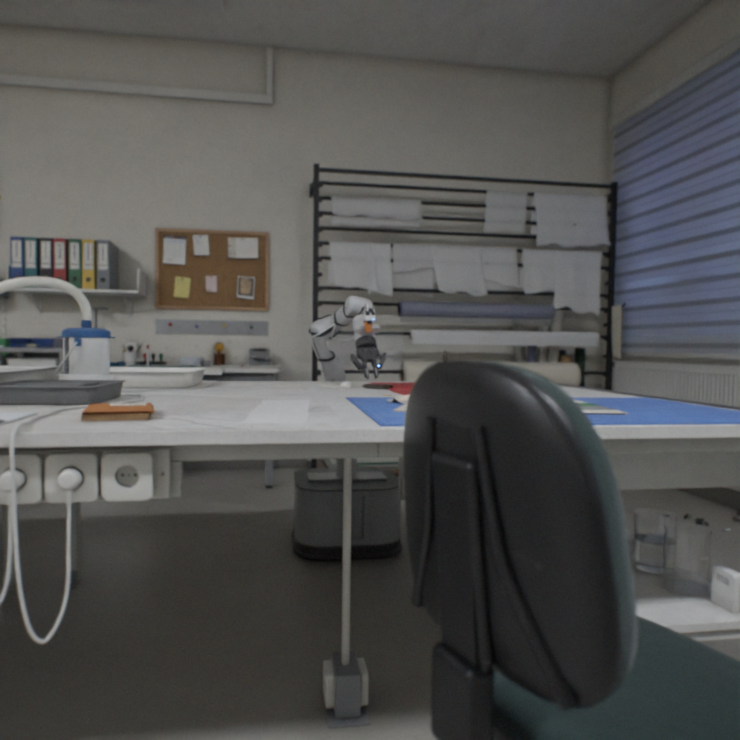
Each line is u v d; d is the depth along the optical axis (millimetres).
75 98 4200
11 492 987
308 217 4490
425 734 1434
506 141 4708
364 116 4524
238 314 4439
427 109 4598
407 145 4585
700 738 731
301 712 1513
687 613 1356
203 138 4347
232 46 4352
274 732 1434
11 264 3906
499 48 4360
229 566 2502
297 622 2004
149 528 3002
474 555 728
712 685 849
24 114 4152
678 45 4029
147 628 1949
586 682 637
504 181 4343
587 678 635
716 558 2669
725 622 1317
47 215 4203
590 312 4881
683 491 3924
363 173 4179
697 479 1409
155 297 4325
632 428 1182
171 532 2943
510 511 684
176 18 4011
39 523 3062
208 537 2873
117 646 1831
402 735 1429
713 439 1290
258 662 1749
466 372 735
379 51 4426
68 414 1239
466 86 4639
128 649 1814
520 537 675
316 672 1699
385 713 1514
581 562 623
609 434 1175
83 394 1427
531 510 659
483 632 734
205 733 1427
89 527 3006
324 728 1451
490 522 697
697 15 3854
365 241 4565
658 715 778
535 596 668
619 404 1607
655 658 923
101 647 1824
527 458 657
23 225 4181
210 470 4396
